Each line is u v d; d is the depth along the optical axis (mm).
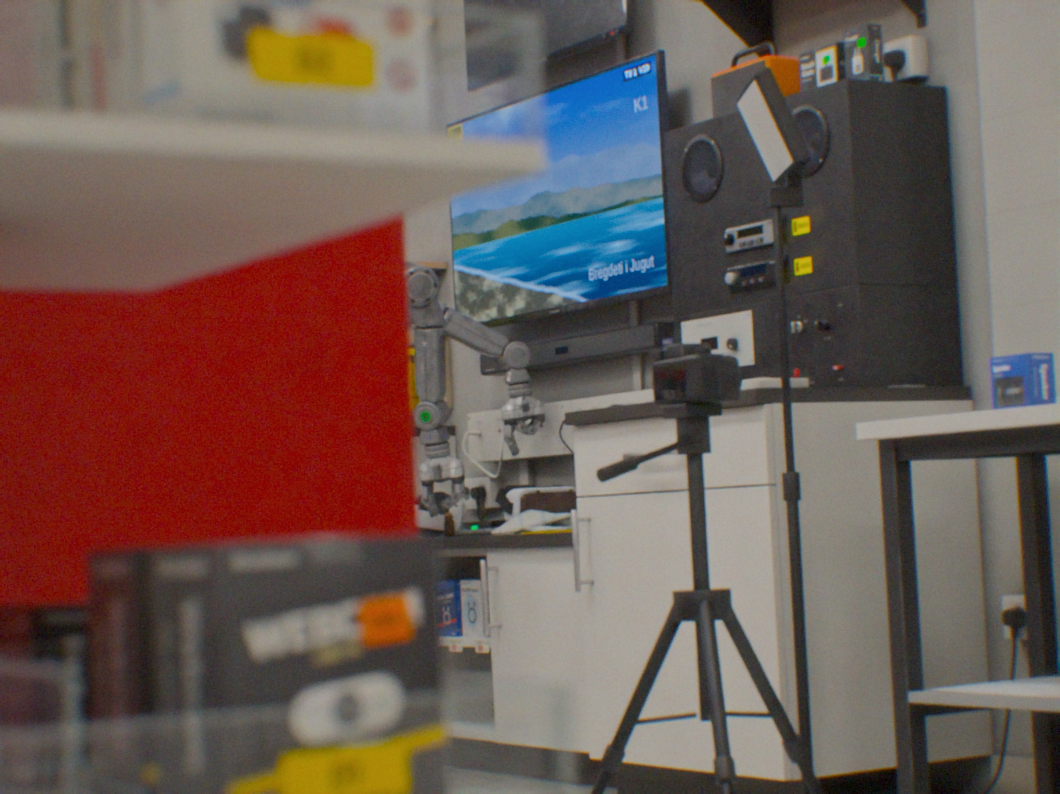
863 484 4168
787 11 4802
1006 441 3609
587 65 5461
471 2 5724
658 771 4462
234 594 798
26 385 1280
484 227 5682
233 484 1345
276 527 1358
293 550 813
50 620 1022
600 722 4521
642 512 4386
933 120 4358
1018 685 3821
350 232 1401
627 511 4430
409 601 841
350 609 825
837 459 4138
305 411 1375
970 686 3843
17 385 1277
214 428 1341
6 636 1050
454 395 6029
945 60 4386
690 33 5100
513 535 4872
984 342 4304
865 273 4234
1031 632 4008
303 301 1379
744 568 4111
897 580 3824
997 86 4246
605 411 4457
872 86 4278
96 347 1304
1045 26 4138
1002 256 4237
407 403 1414
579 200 5309
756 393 4046
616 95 5172
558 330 5586
